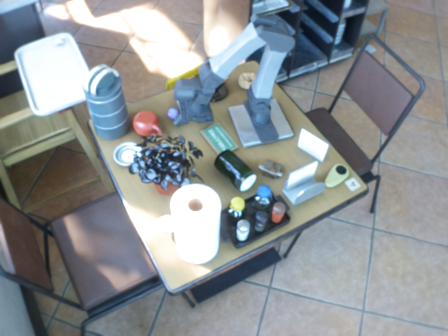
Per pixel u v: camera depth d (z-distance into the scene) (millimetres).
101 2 3279
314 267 1978
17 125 1762
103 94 1325
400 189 2251
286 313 1843
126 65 2805
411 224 2120
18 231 1273
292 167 1433
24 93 1881
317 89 2701
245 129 1507
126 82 2705
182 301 1869
